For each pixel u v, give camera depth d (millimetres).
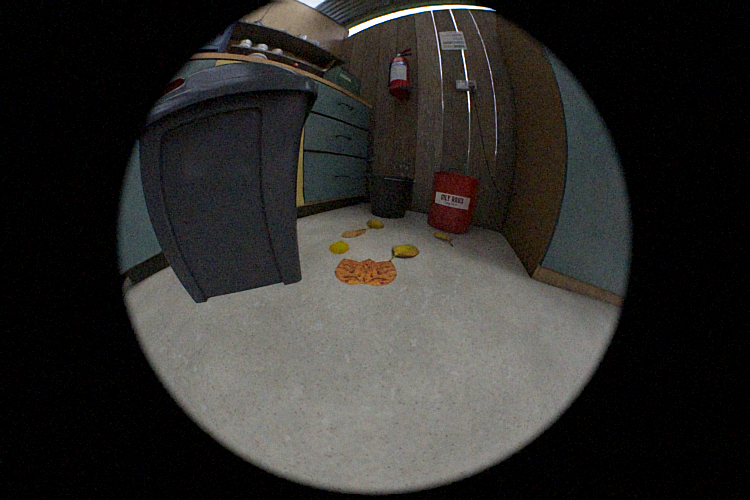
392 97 858
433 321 240
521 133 434
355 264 412
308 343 185
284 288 294
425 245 557
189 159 96
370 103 970
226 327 156
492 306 255
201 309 158
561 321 136
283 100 149
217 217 175
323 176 804
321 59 687
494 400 76
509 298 267
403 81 647
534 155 345
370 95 935
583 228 150
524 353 125
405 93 731
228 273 219
